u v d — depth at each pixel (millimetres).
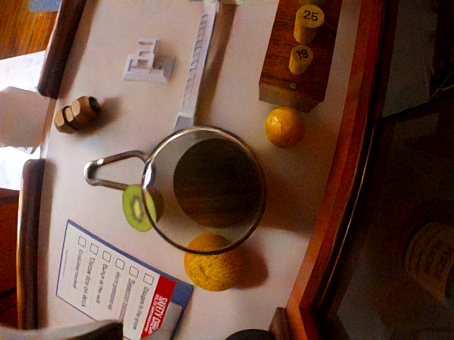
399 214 234
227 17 275
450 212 226
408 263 209
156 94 290
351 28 259
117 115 297
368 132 229
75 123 277
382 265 239
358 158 223
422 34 218
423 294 235
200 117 286
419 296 235
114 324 79
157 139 293
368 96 221
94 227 310
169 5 281
